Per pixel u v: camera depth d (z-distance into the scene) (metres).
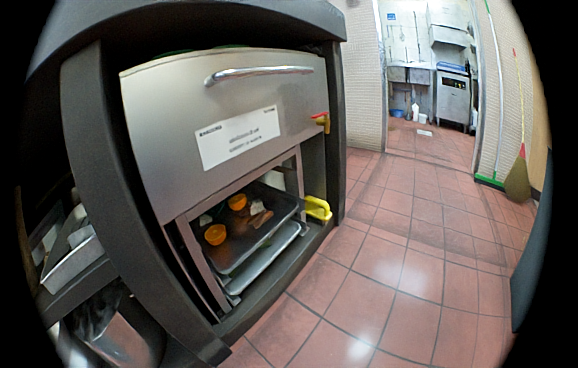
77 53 0.058
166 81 0.199
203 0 0.162
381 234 0.665
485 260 0.296
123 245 0.159
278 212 0.579
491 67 0.378
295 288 0.545
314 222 0.703
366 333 0.357
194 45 0.313
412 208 0.740
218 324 0.378
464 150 1.155
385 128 1.323
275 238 0.601
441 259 0.444
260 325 0.442
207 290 0.478
